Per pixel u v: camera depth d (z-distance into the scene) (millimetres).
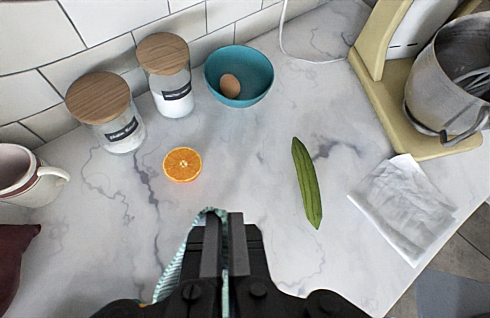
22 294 413
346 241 497
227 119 577
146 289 430
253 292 72
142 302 422
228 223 104
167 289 121
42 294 414
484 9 627
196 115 573
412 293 1345
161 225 473
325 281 465
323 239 494
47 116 464
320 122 600
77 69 432
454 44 550
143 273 439
